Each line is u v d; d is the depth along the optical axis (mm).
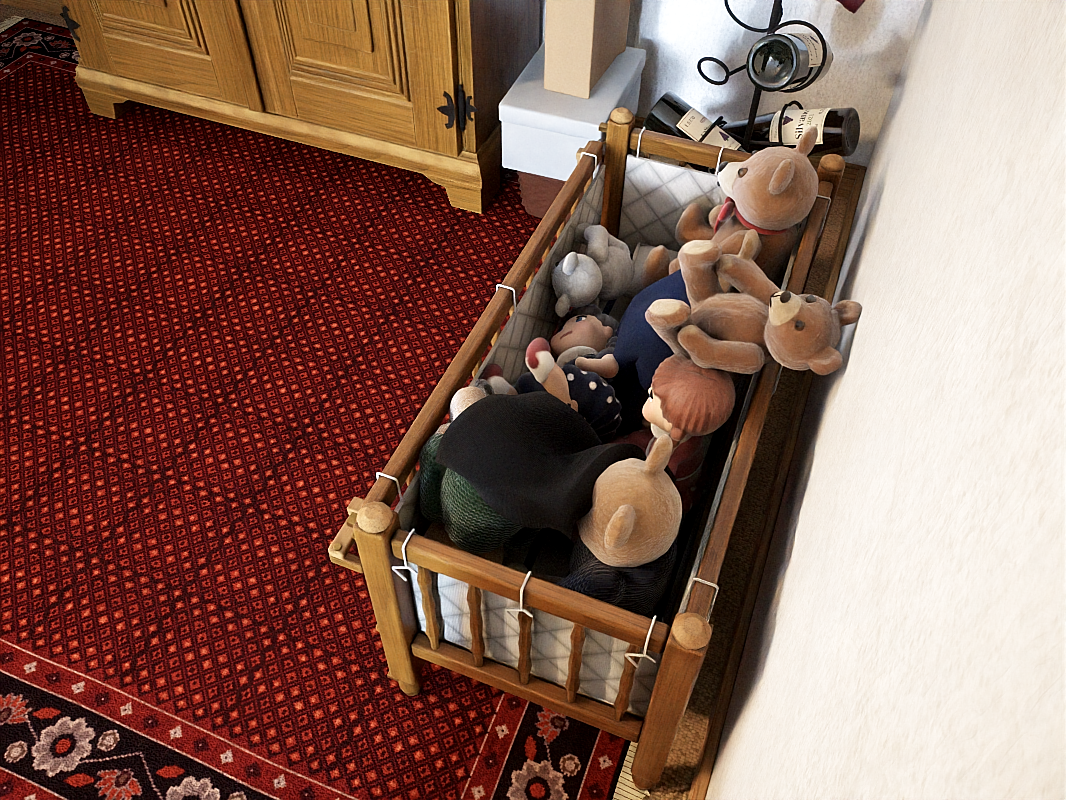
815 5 1495
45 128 1829
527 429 842
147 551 1172
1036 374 247
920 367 434
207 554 1170
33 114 1863
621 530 732
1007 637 207
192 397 1350
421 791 976
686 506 981
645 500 766
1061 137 299
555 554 978
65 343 1422
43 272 1535
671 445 787
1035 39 398
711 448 1089
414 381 1378
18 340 1425
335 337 1439
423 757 1000
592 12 1371
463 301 1499
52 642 1086
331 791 975
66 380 1370
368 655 1080
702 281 911
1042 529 206
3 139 1801
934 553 297
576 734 1019
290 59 1546
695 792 916
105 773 984
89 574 1148
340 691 1050
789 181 1006
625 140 1218
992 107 458
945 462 322
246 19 1528
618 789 980
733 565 1174
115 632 1095
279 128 1689
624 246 1178
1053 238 271
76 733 1013
